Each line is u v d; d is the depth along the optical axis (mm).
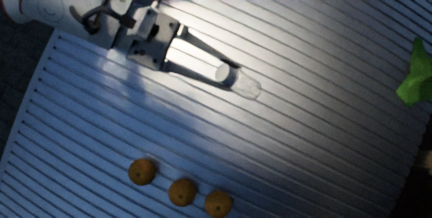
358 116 767
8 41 1593
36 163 777
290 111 771
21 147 783
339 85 771
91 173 773
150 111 789
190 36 390
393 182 759
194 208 766
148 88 779
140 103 779
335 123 768
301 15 792
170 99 777
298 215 761
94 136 777
